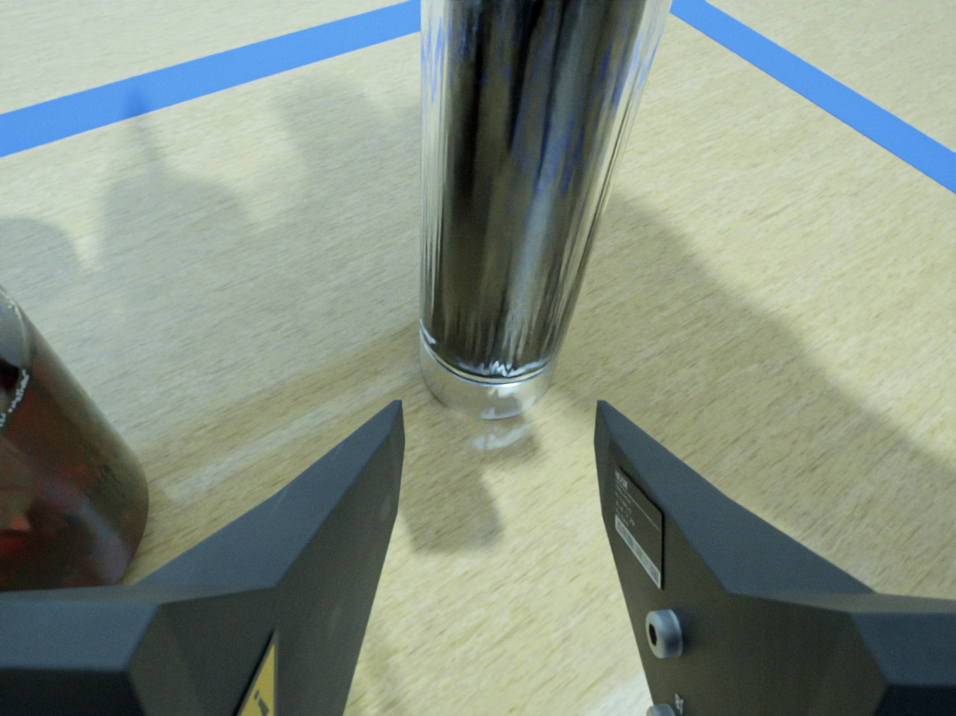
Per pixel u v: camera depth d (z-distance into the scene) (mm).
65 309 221
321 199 262
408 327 228
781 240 268
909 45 374
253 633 67
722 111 320
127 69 303
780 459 208
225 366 213
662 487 92
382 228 255
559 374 221
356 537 98
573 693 164
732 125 313
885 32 381
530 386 198
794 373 229
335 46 326
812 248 267
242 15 337
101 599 54
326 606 87
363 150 281
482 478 197
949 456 214
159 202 254
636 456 101
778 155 302
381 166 276
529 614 175
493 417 207
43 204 249
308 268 240
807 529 195
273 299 230
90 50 310
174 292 229
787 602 58
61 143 270
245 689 67
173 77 301
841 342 239
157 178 262
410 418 207
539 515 191
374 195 265
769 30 371
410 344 223
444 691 162
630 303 242
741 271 256
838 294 253
